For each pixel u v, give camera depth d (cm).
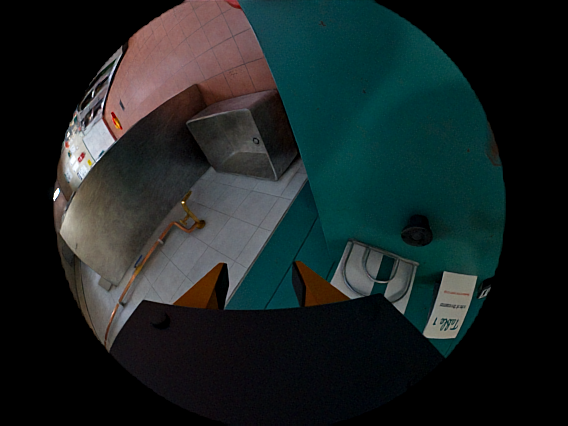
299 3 8.3
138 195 101.6
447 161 12.8
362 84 12.8
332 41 10.8
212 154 131.0
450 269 22.5
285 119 98.0
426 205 18.1
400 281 26.5
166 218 120.6
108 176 80.2
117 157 82.9
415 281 31.8
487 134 6.7
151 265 94.2
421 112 11.4
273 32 12.1
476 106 6.1
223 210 105.7
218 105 102.1
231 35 70.6
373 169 19.3
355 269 29.7
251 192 108.5
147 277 88.6
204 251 89.5
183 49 87.3
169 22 62.4
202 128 117.9
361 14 7.1
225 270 11.3
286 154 106.4
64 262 105.4
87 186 67.4
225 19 61.0
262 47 13.9
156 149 105.5
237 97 100.0
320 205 30.0
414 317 42.2
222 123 127.3
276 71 15.8
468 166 11.1
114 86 168.7
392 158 16.8
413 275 26.4
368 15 6.9
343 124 17.2
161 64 105.8
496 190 8.8
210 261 84.3
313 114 18.1
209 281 9.3
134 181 97.2
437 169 14.2
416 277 30.5
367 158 18.7
